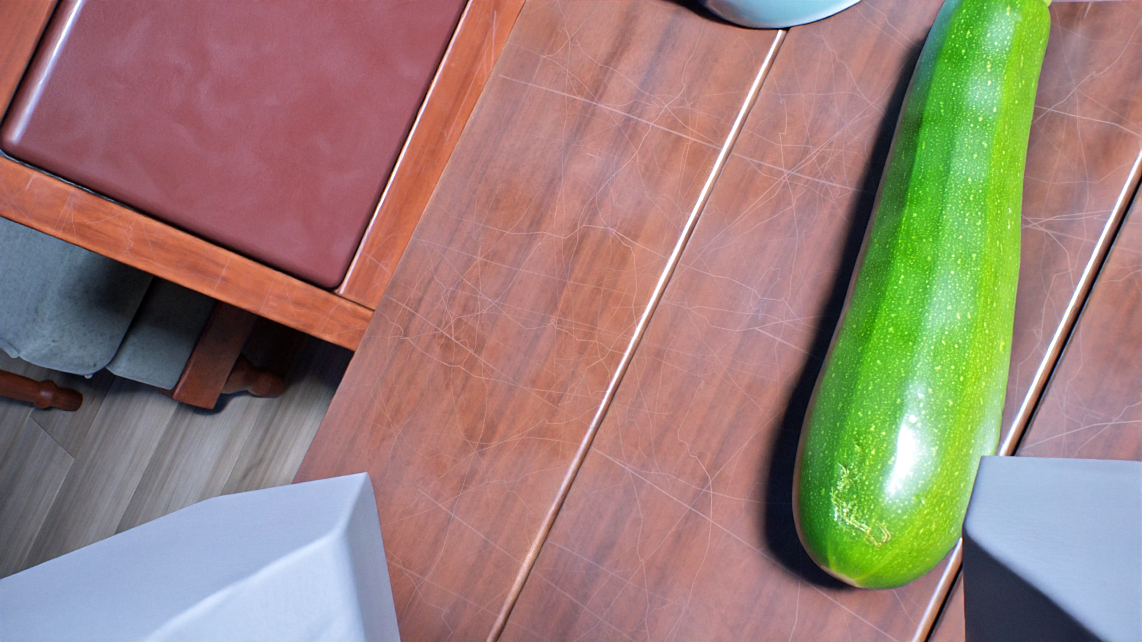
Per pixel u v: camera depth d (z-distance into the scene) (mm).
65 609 63
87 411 1962
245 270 722
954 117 317
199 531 81
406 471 448
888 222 316
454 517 426
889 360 292
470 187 476
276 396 1677
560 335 424
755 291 381
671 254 406
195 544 76
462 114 812
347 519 79
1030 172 339
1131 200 325
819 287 368
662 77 433
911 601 321
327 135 738
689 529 368
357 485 91
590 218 433
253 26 689
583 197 438
